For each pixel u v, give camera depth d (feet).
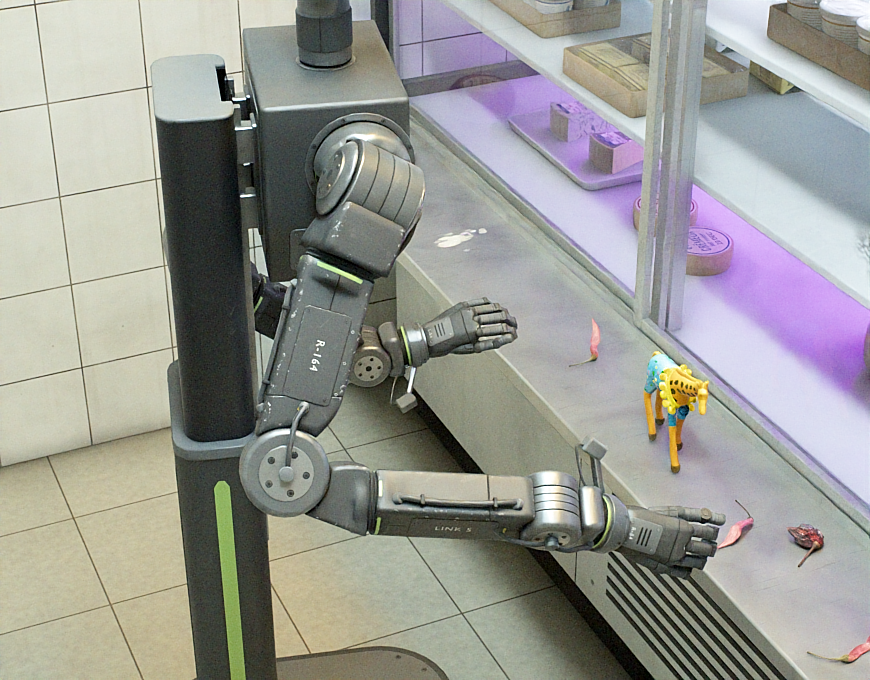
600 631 9.816
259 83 5.995
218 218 6.081
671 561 5.927
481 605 10.137
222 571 6.830
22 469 11.445
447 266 8.877
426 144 10.225
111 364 11.456
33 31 10.135
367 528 5.659
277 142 5.853
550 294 8.596
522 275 8.781
